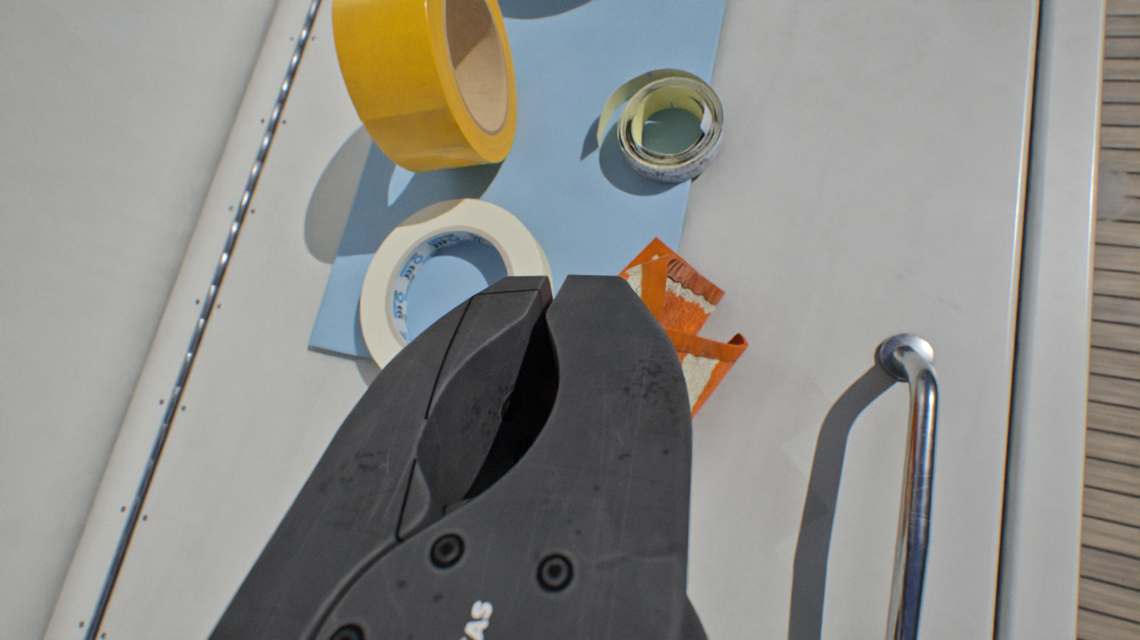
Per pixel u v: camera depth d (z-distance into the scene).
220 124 0.407
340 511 0.081
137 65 0.348
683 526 0.073
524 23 0.349
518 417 0.132
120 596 0.337
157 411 0.365
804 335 0.262
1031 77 0.263
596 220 0.301
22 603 0.336
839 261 0.266
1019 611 0.215
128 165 0.352
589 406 0.091
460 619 0.066
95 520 0.357
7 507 0.321
